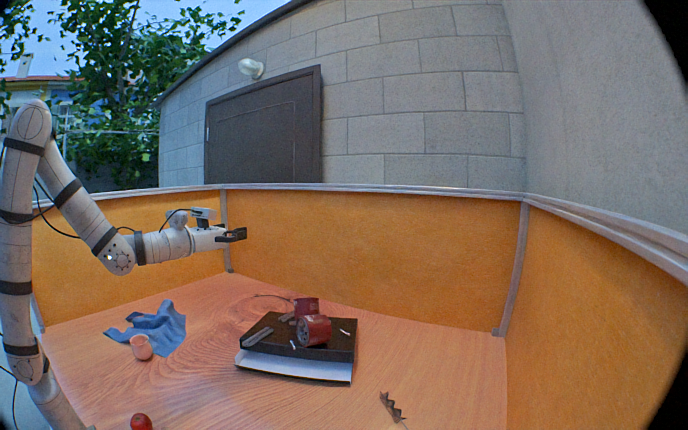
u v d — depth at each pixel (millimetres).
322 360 736
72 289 776
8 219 181
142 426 366
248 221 1483
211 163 1856
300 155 1429
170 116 2263
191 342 834
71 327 699
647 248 100
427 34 1022
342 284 1205
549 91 503
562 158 474
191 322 976
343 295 1209
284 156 1487
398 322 1035
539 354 394
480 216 859
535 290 552
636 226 123
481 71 933
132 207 1068
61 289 723
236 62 1690
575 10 209
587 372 179
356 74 1249
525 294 652
